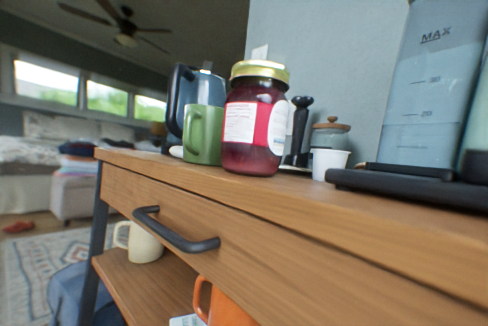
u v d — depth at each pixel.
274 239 0.179
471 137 0.245
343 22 0.612
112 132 4.102
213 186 0.226
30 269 1.492
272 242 0.180
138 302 0.397
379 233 0.123
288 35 0.729
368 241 0.127
